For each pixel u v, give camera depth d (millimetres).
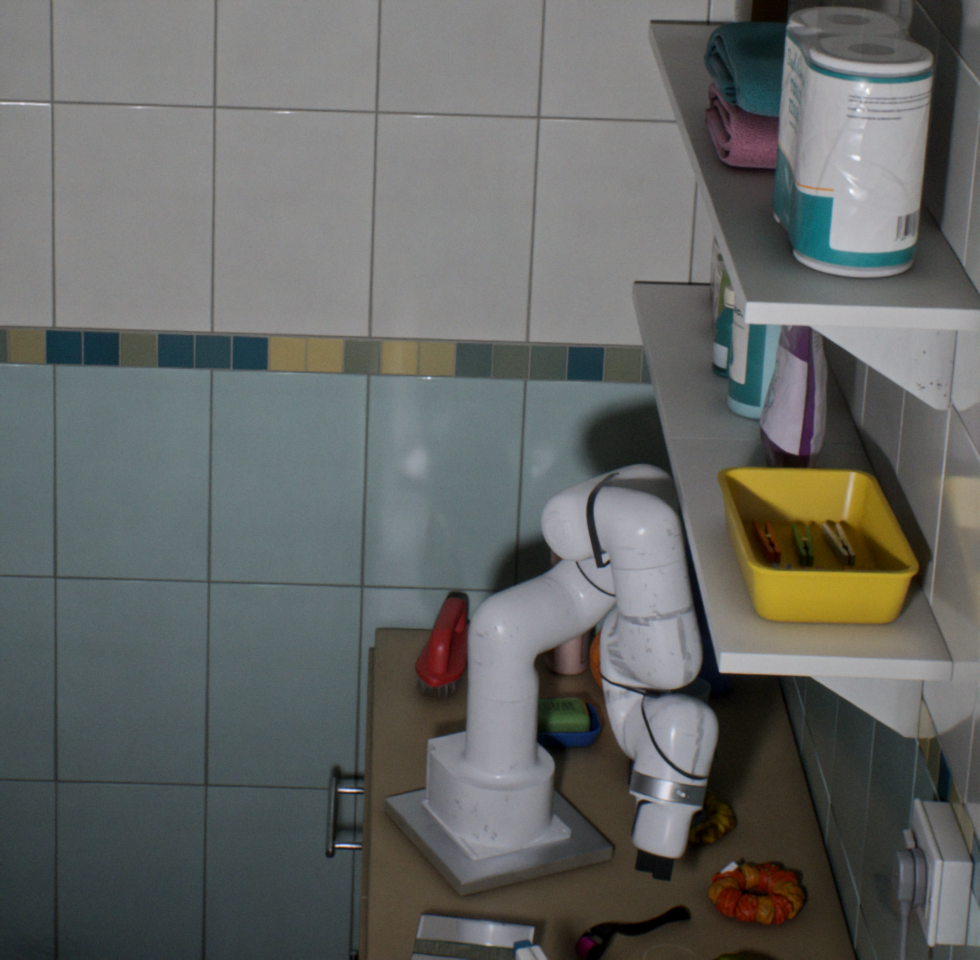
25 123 3362
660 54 3151
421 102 3348
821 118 2384
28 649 3586
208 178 3382
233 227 3401
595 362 3452
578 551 2837
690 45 3195
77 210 3397
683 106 2938
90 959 3730
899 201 2392
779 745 3296
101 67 3339
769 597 2492
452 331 3441
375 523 3525
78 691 3604
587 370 3456
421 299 3428
